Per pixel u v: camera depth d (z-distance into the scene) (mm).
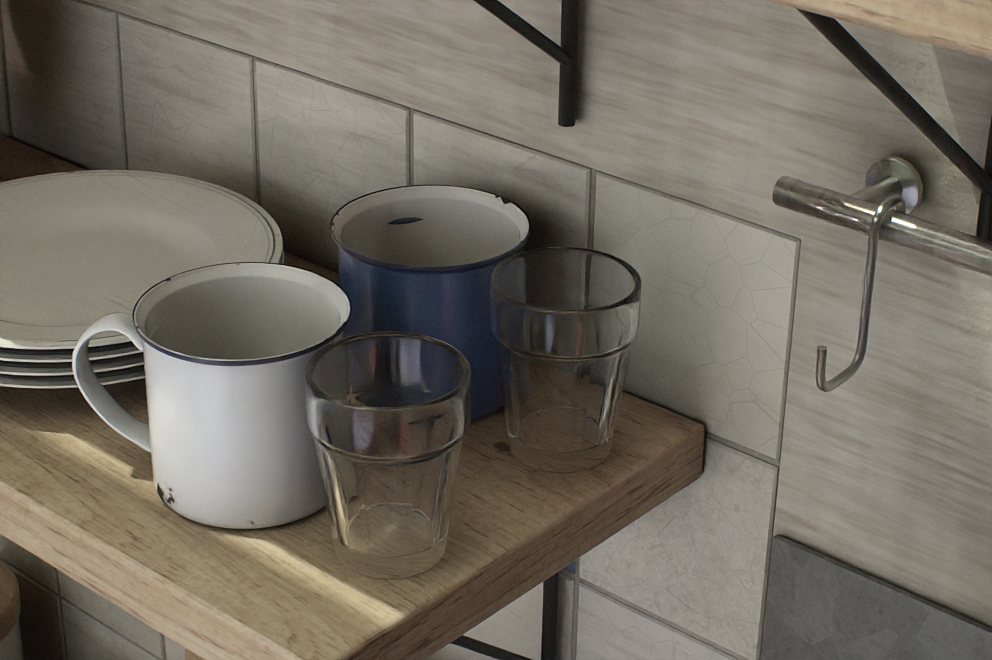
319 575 759
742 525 875
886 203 712
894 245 770
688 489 890
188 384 756
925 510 804
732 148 806
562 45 834
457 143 911
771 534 867
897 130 750
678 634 927
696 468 870
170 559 767
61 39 1091
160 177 1000
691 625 919
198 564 764
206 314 820
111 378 853
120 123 1081
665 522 907
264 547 775
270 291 820
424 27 899
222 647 741
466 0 876
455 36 888
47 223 974
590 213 874
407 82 919
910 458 800
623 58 828
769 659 886
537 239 898
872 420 807
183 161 1054
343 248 834
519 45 864
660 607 928
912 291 771
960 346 765
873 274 720
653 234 851
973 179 707
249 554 771
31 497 805
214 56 1007
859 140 763
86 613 1298
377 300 834
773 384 836
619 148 847
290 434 768
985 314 752
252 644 727
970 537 794
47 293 914
